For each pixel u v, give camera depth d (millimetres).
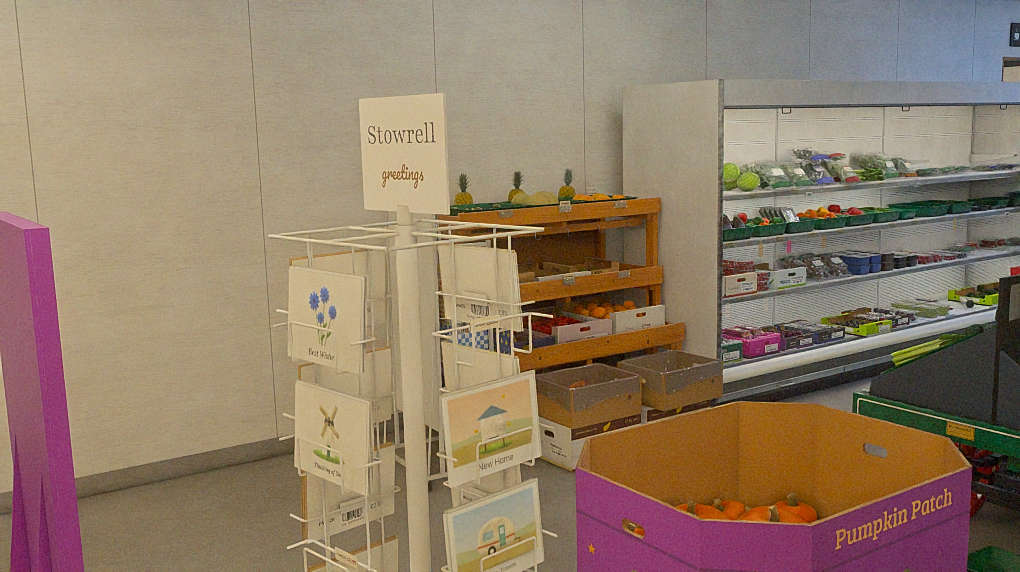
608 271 6466
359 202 5862
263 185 5522
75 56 4904
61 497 2290
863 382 7026
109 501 5105
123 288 5166
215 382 5503
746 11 7461
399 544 4476
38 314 2216
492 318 1421
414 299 1491
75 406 5102
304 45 5557
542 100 6512
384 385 1684
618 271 6166
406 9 5883
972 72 9196
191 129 5264
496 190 6395
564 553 4334
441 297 5138
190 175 5290
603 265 6837
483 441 1383
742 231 6543
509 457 1448
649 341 6111
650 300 6441
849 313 7633
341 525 1656
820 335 7009
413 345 1499
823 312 7727
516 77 6377
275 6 5438
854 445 3503
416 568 1558
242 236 5489
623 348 5997
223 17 5287
